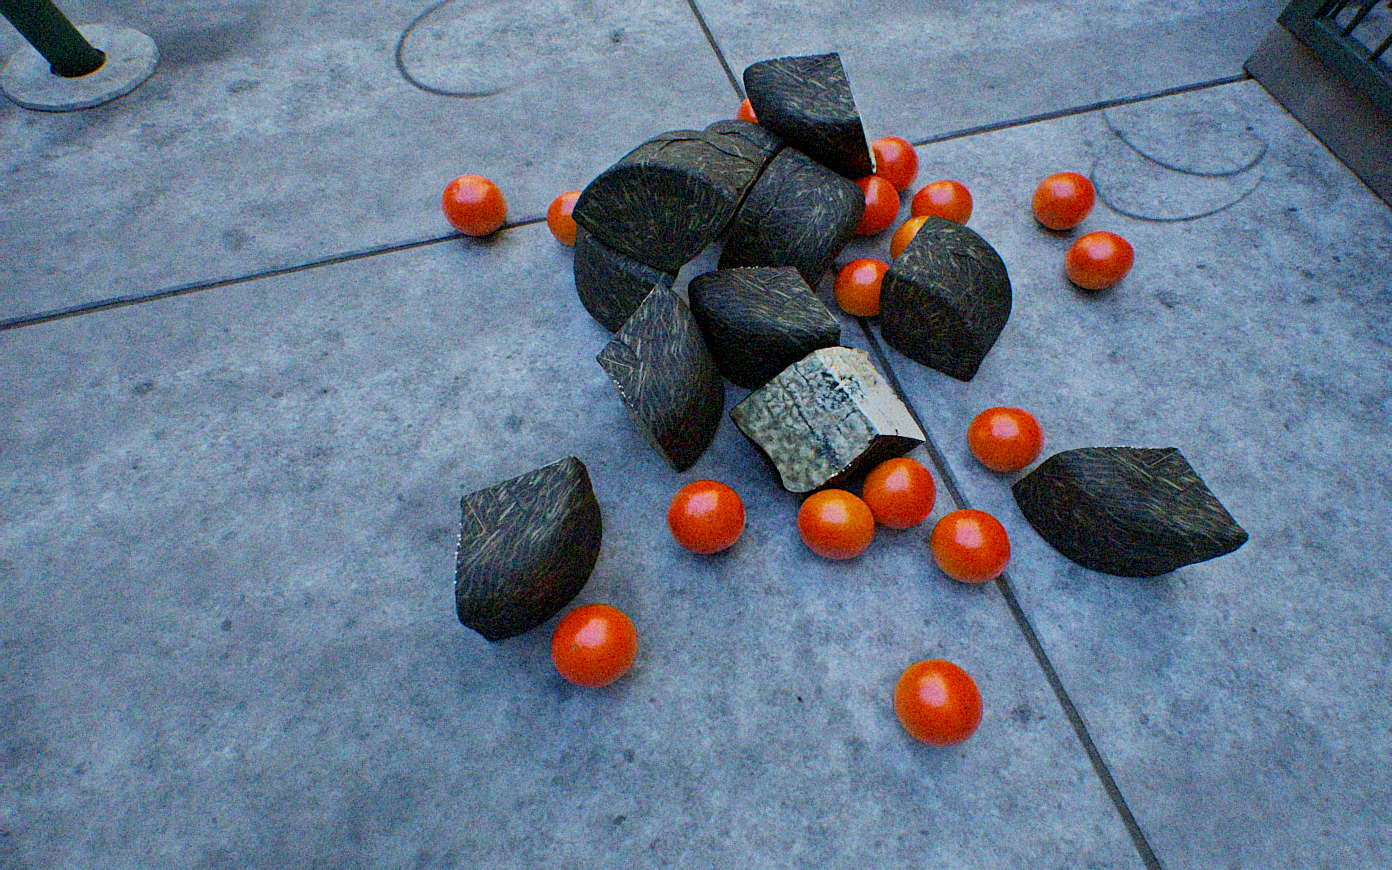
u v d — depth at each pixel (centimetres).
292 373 61.2
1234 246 72.0
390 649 50.6
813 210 60.3
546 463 57.9
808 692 50.1
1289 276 70.3
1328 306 68.6
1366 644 53.1
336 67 80.5
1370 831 47.2
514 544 44.5
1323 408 63.0
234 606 51.7
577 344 63.6
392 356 62.3
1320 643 53.0
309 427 58.7
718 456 58.7
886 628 52.5
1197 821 47.1
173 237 67.9
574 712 49.0
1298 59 79.5
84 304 63.9
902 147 68.8
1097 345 65.5
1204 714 50.4
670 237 52.9
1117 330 66.4
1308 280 70.1
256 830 45.1
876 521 53.7
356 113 77.0
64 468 56.3
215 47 81.4
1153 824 46.9
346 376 61.2
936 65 84.4
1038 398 62.5
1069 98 82.3
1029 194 74.5
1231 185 76.2
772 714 49.4
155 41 81.4
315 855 44.6
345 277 66.3
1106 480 47.9
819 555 55.0
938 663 46.8
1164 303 68.1
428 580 53.0
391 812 45.8
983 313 58.0
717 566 54.3
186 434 58.1
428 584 52.9
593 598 52.8
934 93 81.9
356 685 49.4
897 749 48.6
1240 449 60.7
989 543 49.7
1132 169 76.9
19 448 57.0
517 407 60.3
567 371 62.2
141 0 85.1
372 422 59.2
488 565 43.4
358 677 49.6
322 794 46.2
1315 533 57.3
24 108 75.6
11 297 63.9
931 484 52.8
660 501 56.7
